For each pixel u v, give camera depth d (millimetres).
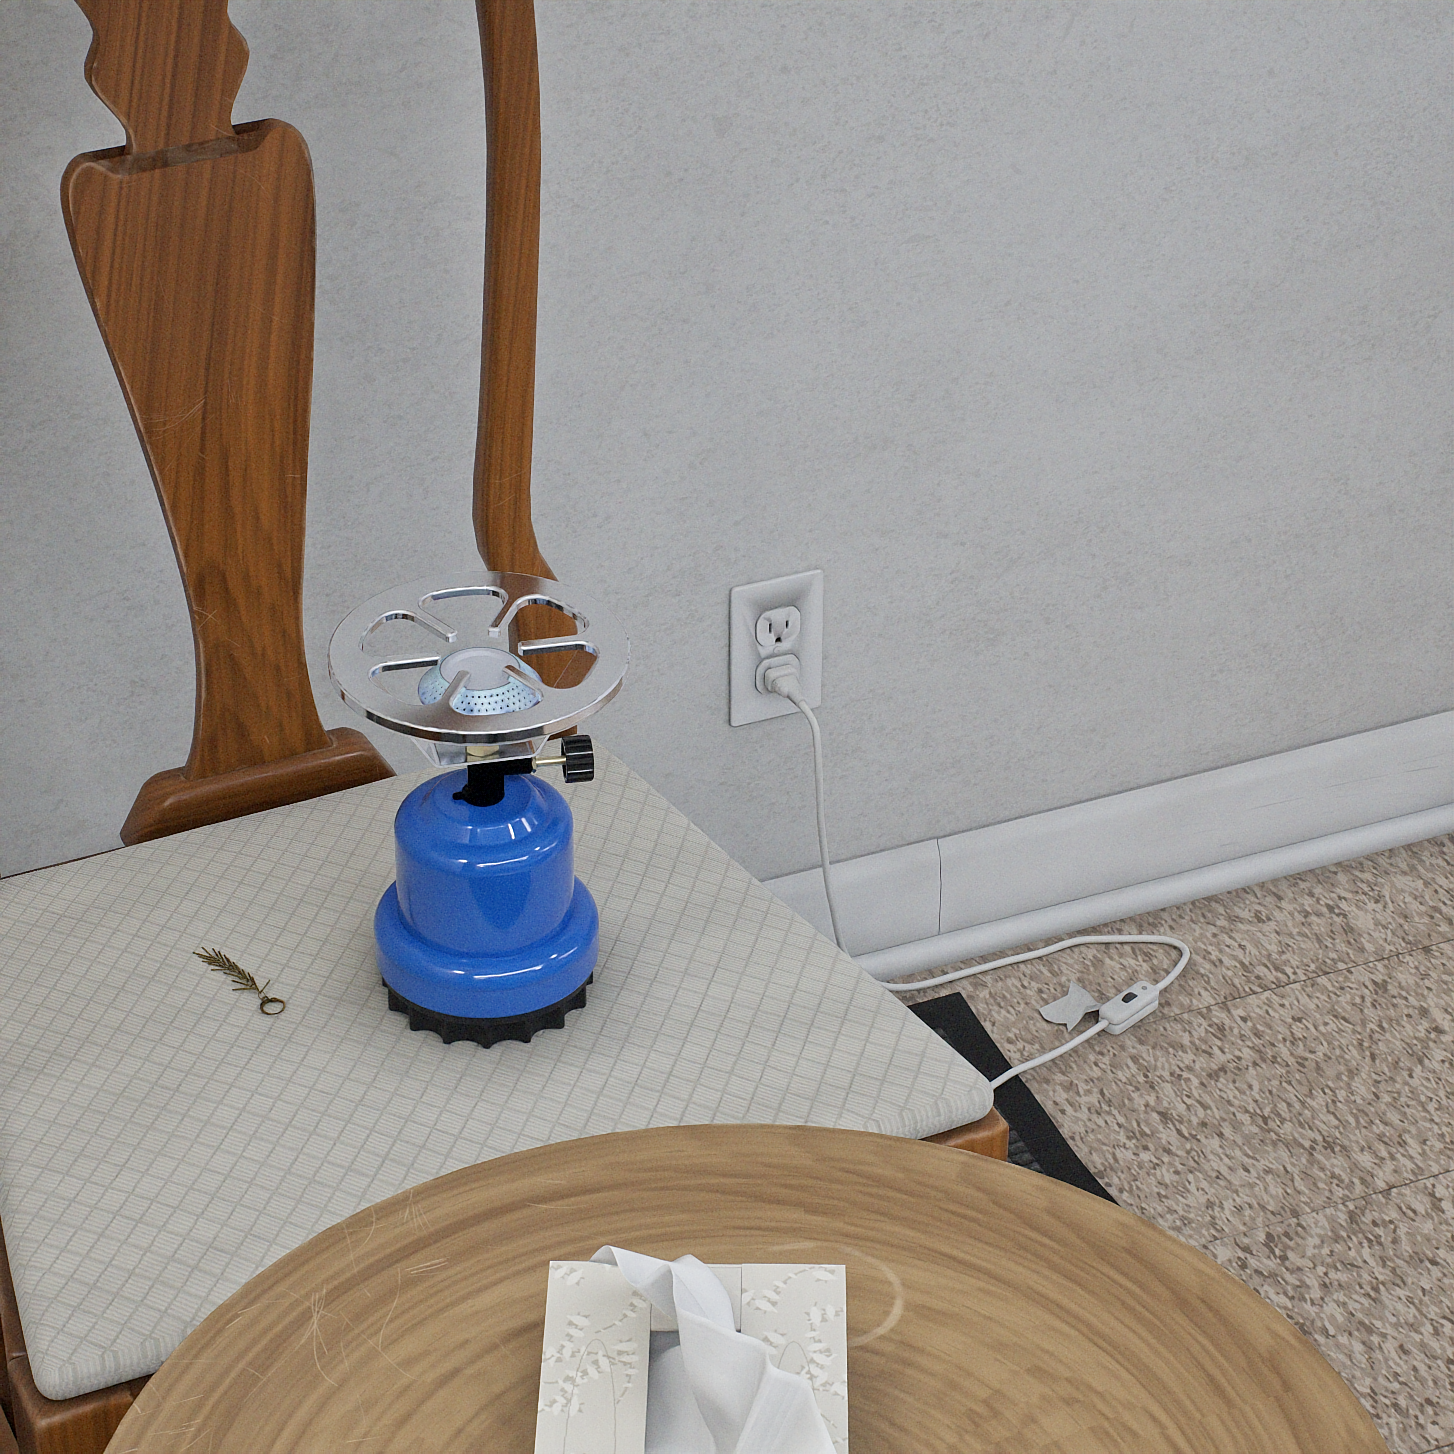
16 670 2387
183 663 2435
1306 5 2518
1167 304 2603
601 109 2344
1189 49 2498
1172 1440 1504
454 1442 1502
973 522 2635
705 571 2564
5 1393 1941
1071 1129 2655
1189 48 2498
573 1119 1938
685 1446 1455
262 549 2125
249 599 2137
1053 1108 2674
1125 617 2738
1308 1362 1542
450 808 1945
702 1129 1664
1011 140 2480
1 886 2122
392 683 2509
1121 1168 2620
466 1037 1981
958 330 2543
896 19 2396
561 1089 1954
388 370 2381
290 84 2251
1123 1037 2741
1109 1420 1514
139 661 2421
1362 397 2719
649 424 2483
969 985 2792
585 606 1941
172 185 2036
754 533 2564
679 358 2465
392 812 2168
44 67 2183
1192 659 2786
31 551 2347
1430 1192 2600
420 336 2378
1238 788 2860
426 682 1913
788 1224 1612
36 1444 1819
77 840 2474
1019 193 2504
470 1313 1565
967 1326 1559
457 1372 1536
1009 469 2624
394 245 2336
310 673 2478
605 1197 1626
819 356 2509
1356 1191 2600
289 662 2171
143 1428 1508
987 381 2576
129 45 2009
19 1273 1862
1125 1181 2608
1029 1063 2699
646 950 2053
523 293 2139
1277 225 2605
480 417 2173
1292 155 2579
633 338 2442
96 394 2307
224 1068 1966
